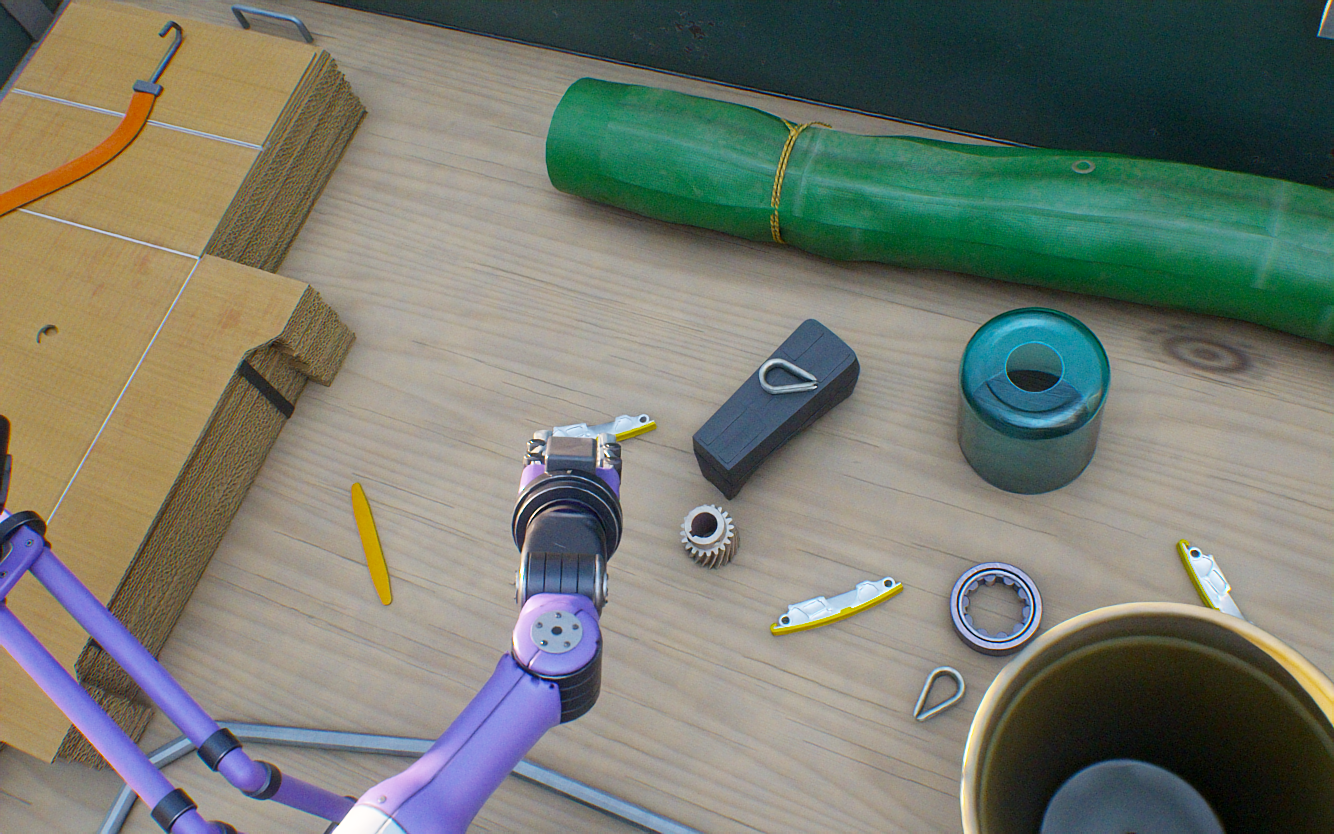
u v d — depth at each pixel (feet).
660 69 4.420
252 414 3.933
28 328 4.005
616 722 3.485
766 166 3.748
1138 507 3.462
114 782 3.689
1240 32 3.273
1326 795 2.644
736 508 3.682
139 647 2.756
